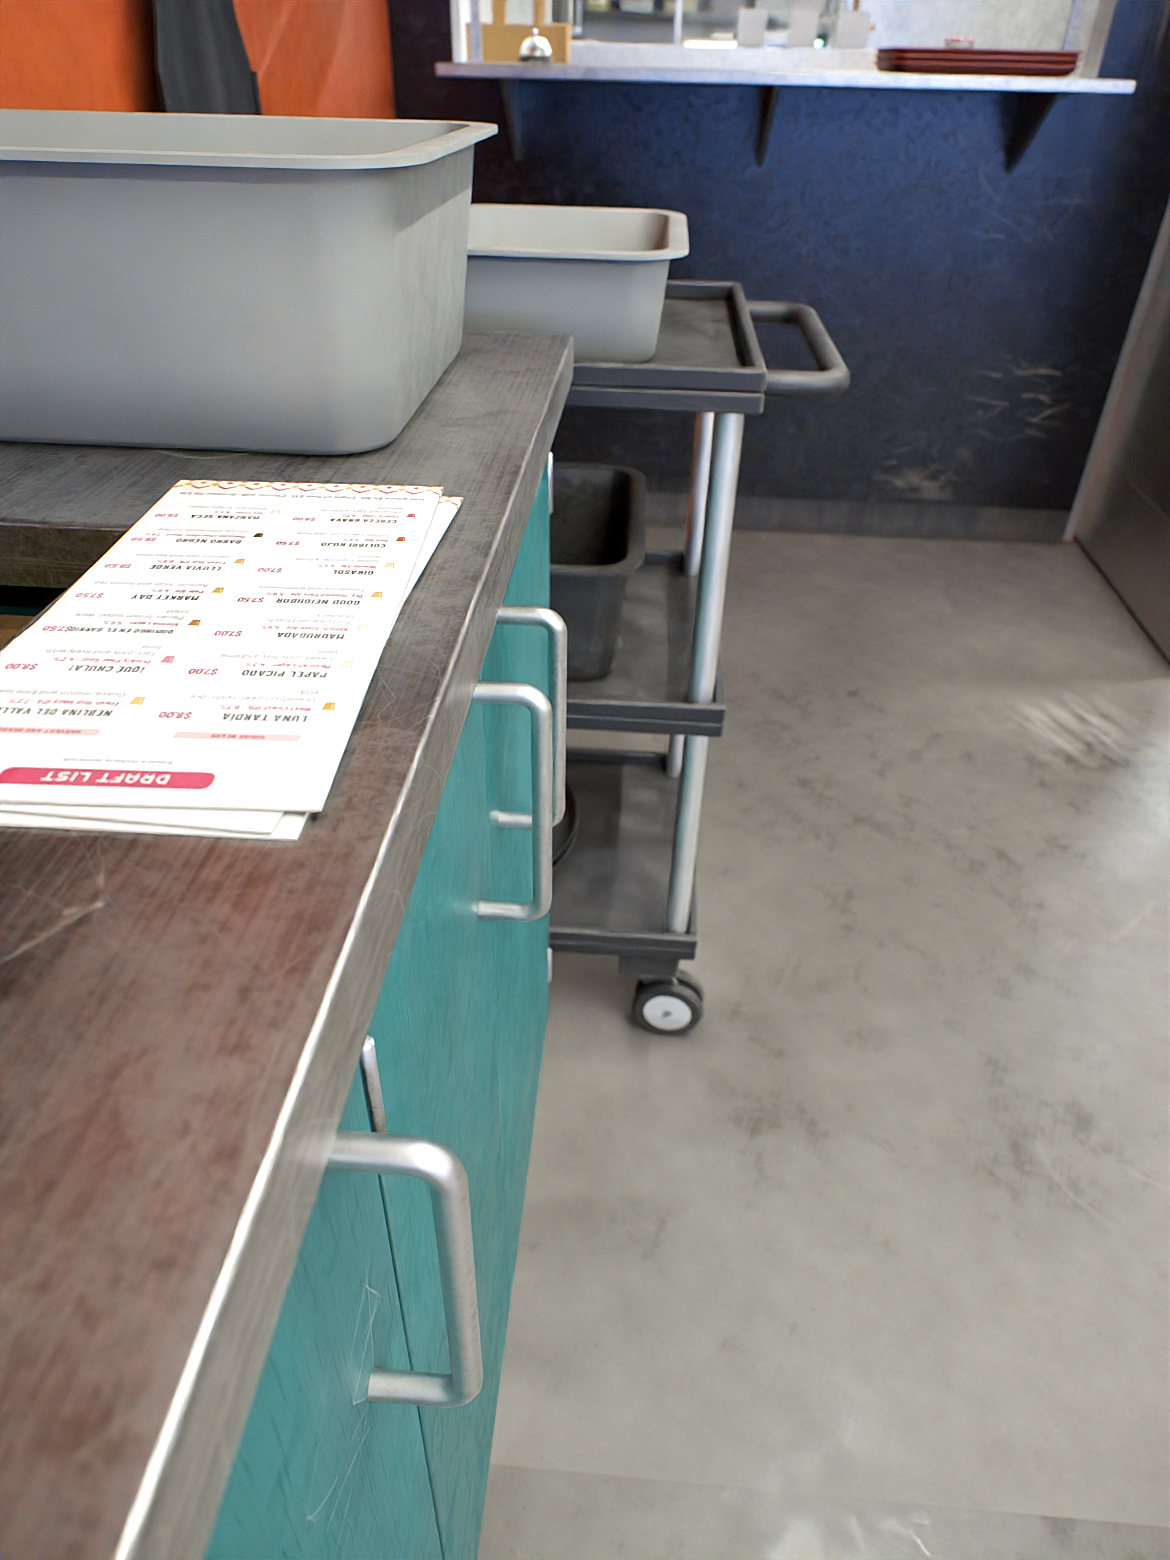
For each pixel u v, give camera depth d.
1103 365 2.673
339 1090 0.258
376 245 0.514
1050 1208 1.236
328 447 0.573
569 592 1.090
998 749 2.065
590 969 1.545
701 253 2.589
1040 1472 1.003
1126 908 1.681
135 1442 0.169
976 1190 1.254
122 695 0.353
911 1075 1.394
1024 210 2.482
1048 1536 0.960
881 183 2.471
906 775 1.983
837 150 2.438
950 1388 1.065
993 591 2.687
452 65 2.166
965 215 2.497
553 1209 1.222
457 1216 0.321
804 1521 0.966
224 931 0.267
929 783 1.962
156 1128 0.218
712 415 1.288
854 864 1.759
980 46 6.019
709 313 1.173
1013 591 2.689
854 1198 1.242
